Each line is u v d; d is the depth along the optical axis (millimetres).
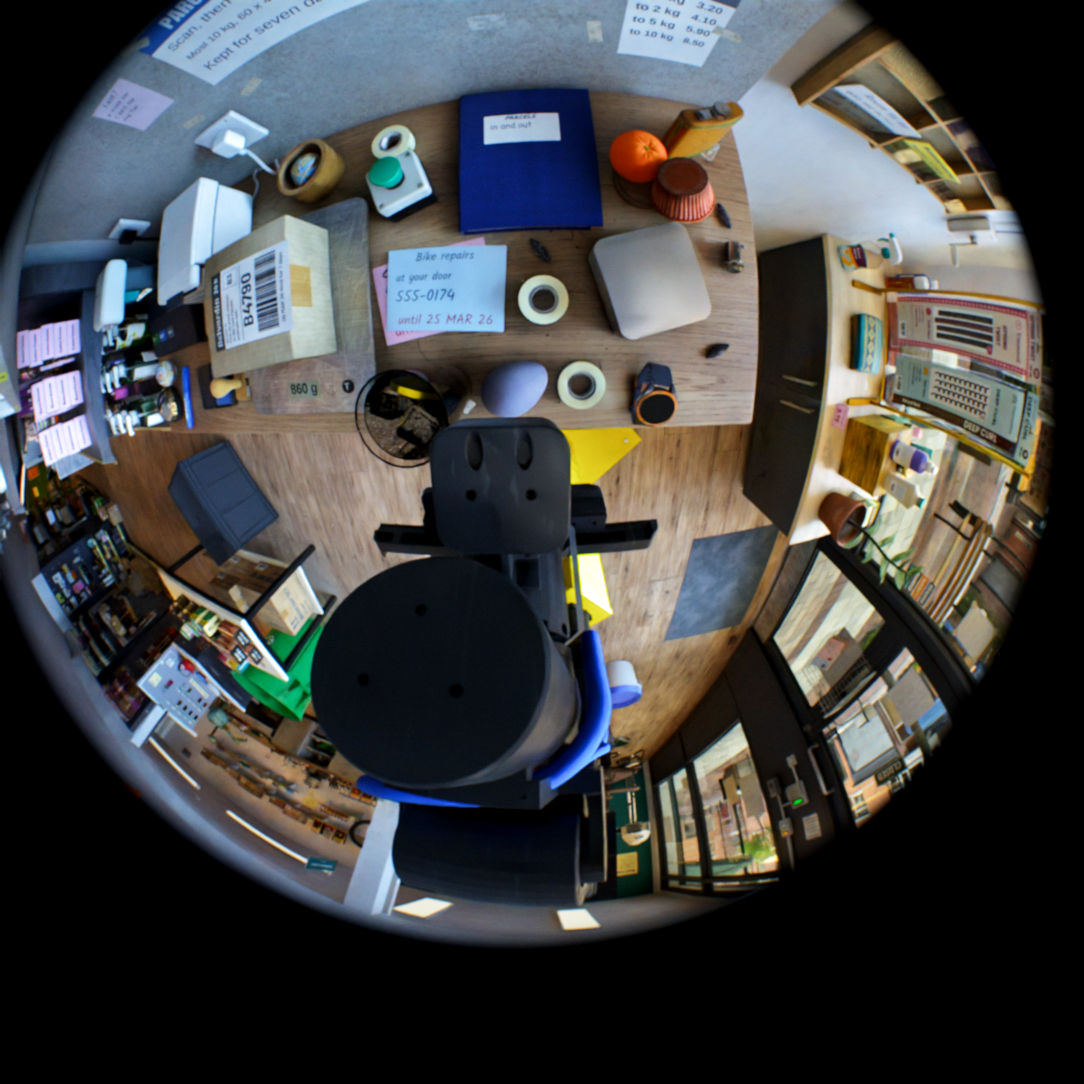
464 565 78
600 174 314
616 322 324
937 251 280
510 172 307
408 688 50
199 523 1227
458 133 310
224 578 1353
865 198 313
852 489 784
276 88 170
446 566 79
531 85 271
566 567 514
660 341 363
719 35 118
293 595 1428
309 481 1533
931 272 386
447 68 226
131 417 407
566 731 66
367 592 75
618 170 289
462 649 58
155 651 1242
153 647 1249
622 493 1392
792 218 583
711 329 352
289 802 1343
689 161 241
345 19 108
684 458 1326
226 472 1421
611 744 1695
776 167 372
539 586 129
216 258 262
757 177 438
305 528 1634
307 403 391
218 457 1410
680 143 250
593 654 113
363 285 344
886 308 551
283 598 1343
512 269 356
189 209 232
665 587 1527
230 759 1566
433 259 355
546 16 145
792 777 473
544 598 128
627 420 392
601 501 177
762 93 194
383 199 299
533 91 270
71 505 1886
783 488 963
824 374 740
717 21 98
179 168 206
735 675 1568
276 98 187
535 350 380
